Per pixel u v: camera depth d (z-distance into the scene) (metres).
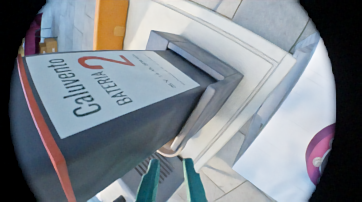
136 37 0.411
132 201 0.302
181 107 0.139
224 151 1.168
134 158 0.130
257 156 0.401
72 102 0.082
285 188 0.371
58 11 2.461
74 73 0.103
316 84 0.272
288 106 0.321
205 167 1.338
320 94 0.272
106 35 0.390
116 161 0.103
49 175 0.056
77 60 0.117
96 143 0.073
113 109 0.092
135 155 0.127
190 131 0.190
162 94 0.128
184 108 0.150
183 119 0.178
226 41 0.273
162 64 0.181
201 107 0.164
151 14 0.357
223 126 0.329
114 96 0.101
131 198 0.302
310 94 0.286
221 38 0.277
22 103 0.067
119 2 0.365
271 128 0.359
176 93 0.139
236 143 1.086
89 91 0.095
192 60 0.224
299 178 0.340
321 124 0.283
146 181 0.133
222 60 0.288
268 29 0.760
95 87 0.101
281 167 0.366
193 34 0.308
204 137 0.368
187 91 0.152
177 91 0.143
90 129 0.075
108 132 0.079
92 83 0.102
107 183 0.119
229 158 1.158
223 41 0.276
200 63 0.218
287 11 0.669
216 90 0.150
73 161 0.064
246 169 0.433
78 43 2.192
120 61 0.145
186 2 0.295
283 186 0.373
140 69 0.148
